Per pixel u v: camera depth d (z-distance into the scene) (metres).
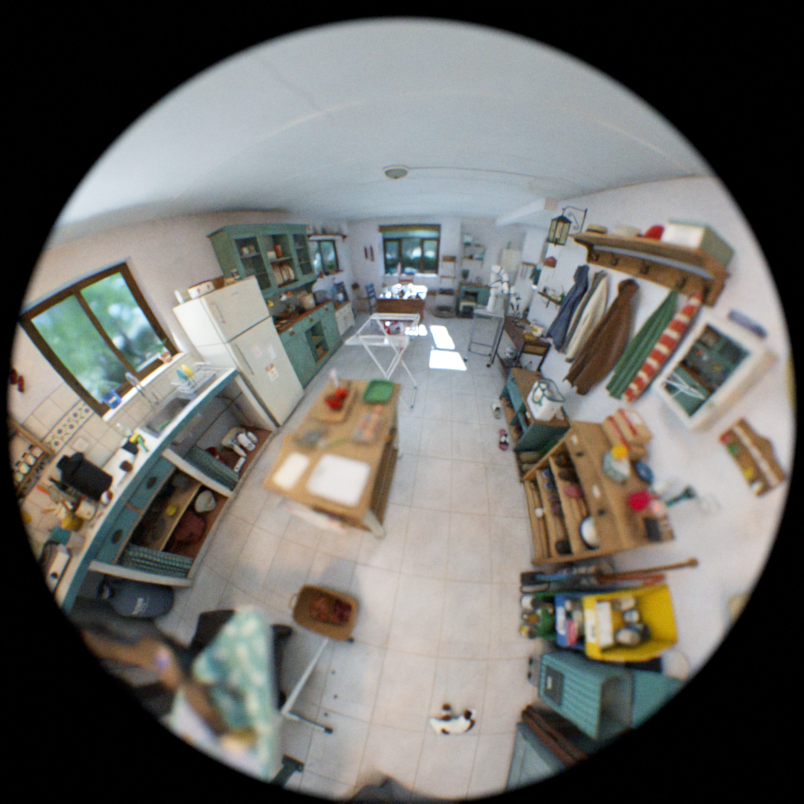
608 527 0.584
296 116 0.348
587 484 0.783
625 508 0.557
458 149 0.740
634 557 0.581
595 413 1.127
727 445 0.257
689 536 0.339
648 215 0.452
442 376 2.684
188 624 0.651
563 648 0.572
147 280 0.772
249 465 1.637
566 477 1.020
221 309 1.121
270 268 1.772
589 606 0.508
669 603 0.285
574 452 0.929
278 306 2.320
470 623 0.859
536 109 0.266
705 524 0.286
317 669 0.654
